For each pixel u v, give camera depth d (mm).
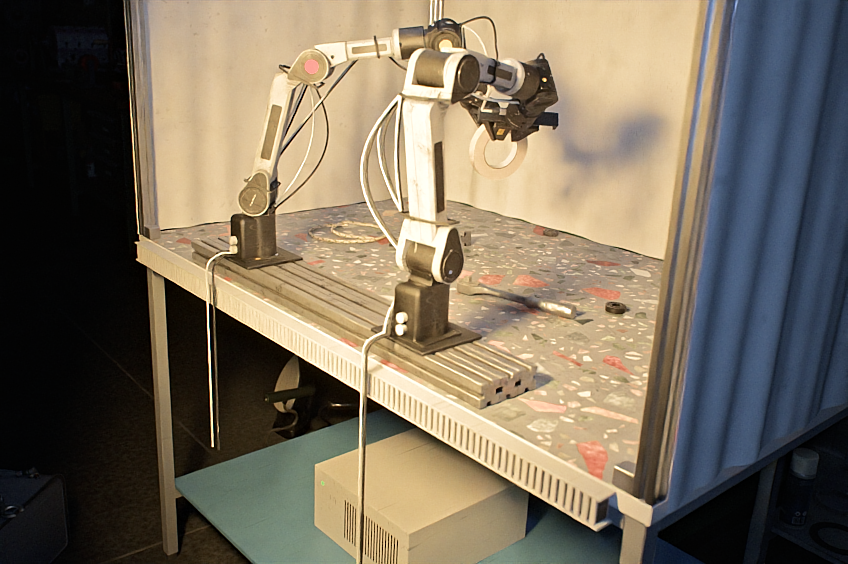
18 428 2924
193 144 2056
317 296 1526
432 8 2402
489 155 2375
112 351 3590
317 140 2293
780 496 2695
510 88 1350
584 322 1571
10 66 8113
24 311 3990
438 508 1867
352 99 2323
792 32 887
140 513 2477
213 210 2144
